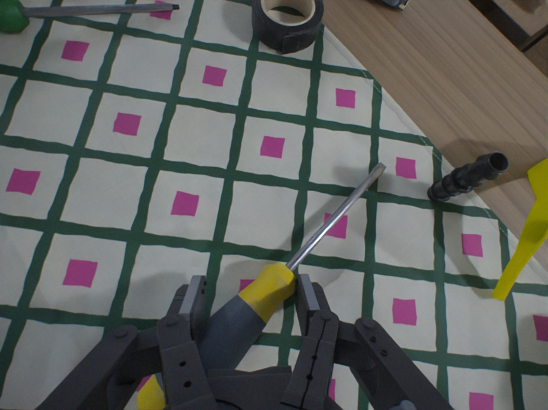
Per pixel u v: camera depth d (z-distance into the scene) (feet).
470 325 0.651
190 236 0.631
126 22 0.753
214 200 0.658
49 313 0.560
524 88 0.855
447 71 0.838
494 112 0.819
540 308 0.680
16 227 0.594
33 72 0.688
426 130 0.777
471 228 0.713
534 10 3.536
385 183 0.718
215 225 0.643
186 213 0.643
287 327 0.604
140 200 0.638
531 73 0.874
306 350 0.369
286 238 0.654
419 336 0.631
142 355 0.402
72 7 0.704
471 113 0.809
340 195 0.696
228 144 0.697
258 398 0.326
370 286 0.648
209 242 0.632
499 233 0.719
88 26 0.737
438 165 0.749
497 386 0.623
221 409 0.312
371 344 0.407
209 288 0.607
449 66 0.844
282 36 0.735
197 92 0.724
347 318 0.624
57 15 0.703
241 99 0.733
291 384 0.322
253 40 0.785
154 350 0.408
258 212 0.662
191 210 0.646
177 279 0.605
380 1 0.879
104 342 0.387
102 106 0.685
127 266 0.600
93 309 0.573
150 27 0.758
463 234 0.707
